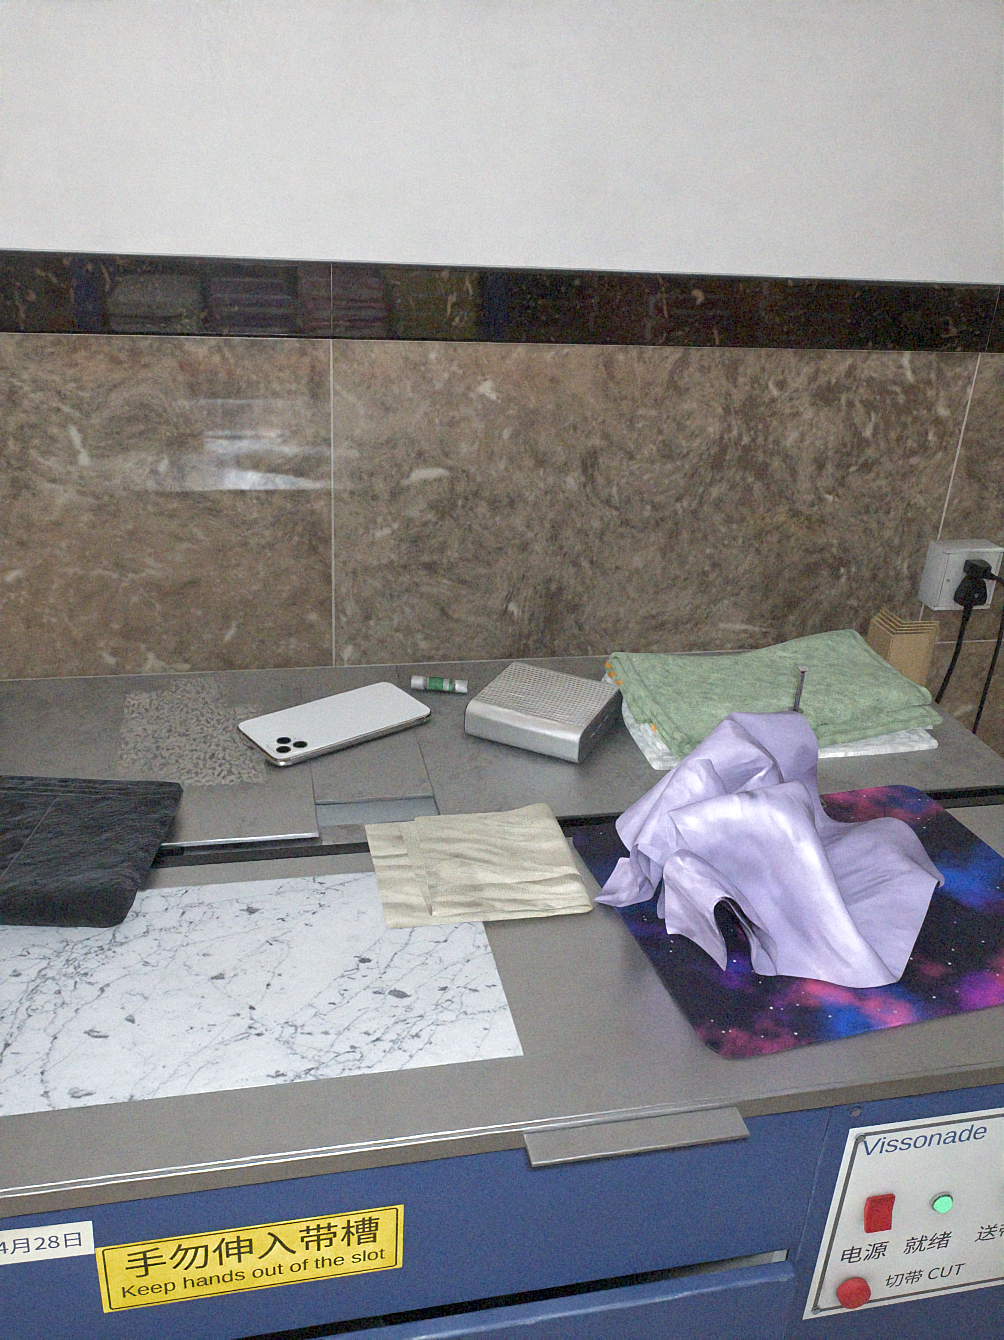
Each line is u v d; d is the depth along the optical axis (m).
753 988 0.705
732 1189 0.678
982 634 1.607
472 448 1.336
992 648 1.621
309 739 0.945
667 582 1.466
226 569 1.335
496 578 1.413
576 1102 0.618
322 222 1.217
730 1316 0.706
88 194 1.159
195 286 1.189
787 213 1.317
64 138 1.134
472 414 1.319
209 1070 0.623
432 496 1.351
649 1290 0.689
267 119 1.164
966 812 0.915
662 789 0.810
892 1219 0.723
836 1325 0.760
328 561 1.357
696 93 1.241
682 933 0.743
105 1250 0.592
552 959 0.724
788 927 0.732
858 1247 0.728
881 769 0.971
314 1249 0.624
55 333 1.184
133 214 1.175
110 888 0.727
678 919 0.735
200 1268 0.612
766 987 0.707
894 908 0.749
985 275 1.401
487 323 1.269
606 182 1.261
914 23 1.258
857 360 1.391
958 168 1.337
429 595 1.404
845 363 1.390
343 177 1.202
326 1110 0.603
